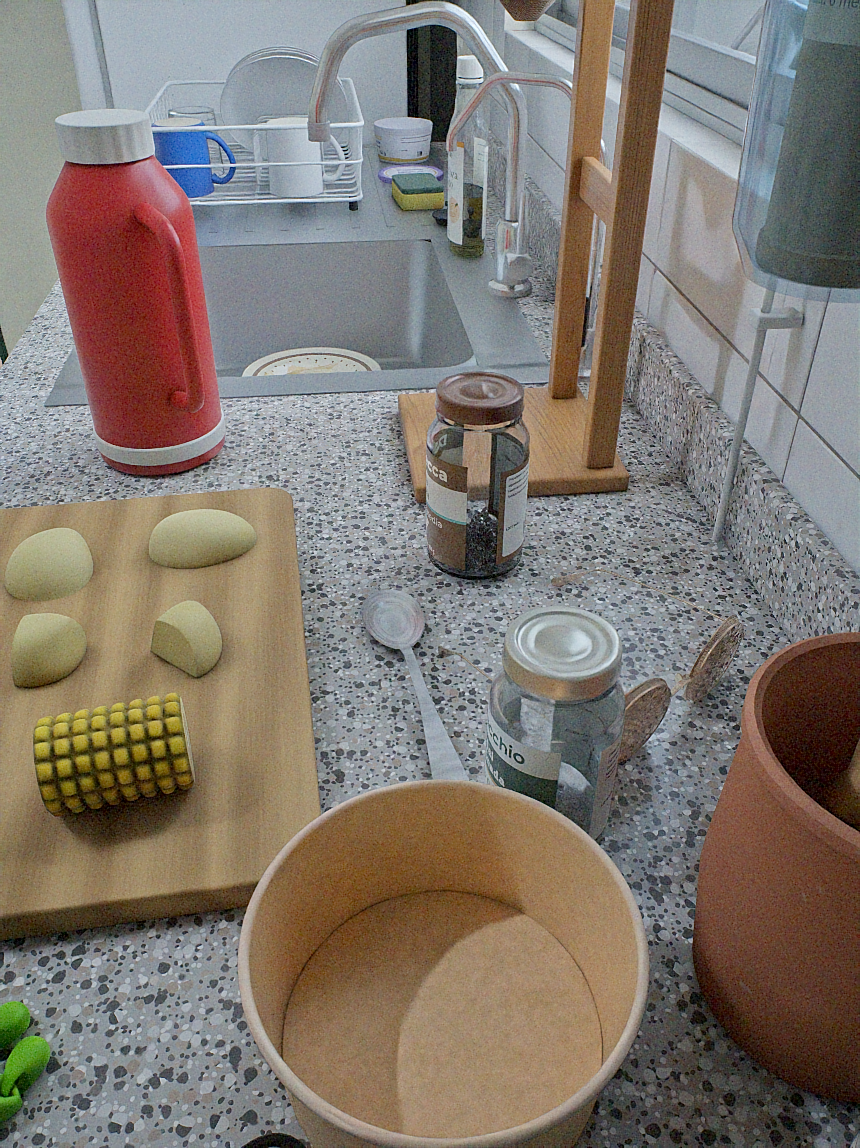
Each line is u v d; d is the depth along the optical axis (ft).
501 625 1.997
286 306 4.331
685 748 1.708
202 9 5.489
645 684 1.587
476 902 1.415
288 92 4.793
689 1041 1.270
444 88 6.927
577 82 2.283
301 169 4.452
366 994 1.296
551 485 2.406
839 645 1.195
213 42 5.592
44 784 1.419
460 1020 1.266
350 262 4.258
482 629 1.986
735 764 1.150
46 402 2.864
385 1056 1.227
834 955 1.031
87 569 2.027
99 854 1.447
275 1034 1.206
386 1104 1.178
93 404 2.432
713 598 2.074
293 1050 1.233
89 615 1.929
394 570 2.160
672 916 1.426
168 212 2.178
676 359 2.570
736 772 1.134
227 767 1.592
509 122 3.323
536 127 4.114
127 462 2.472
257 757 1.610
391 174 5.123
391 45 5.705
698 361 2.472
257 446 2.648
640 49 1.874
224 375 4.380
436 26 7.141
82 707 1.710
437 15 3.085
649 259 2.808
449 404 1.906
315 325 4.392
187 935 1.400
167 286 2.243
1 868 1.426
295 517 2.345
